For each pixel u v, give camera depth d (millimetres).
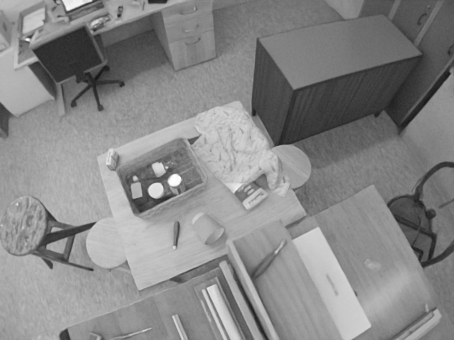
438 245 1850
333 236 1075
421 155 2098
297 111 1681
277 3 3013
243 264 757
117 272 1850
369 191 1147
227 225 1227
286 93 1559
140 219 1245
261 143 1376
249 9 2962
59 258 1669
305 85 1475
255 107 2175
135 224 1236
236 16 2907
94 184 2123
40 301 1751
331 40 1631
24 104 2328
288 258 760
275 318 695
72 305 1749
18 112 2411
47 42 1600
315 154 2187
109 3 1944
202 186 1227
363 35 1660
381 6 1843
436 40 1541
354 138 2242
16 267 1849
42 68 2389
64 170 2180
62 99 2444
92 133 2318
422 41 1654
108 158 1295
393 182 2074
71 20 1863
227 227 1224
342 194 2047
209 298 974
